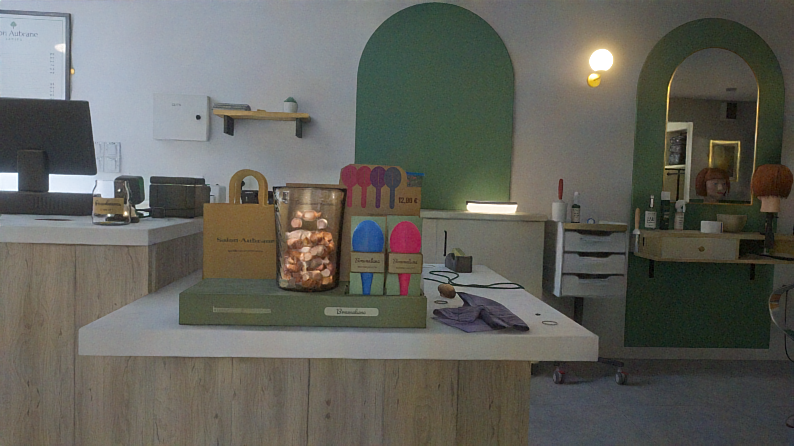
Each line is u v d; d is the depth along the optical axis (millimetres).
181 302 1086
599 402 2838
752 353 3679
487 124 3484
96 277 1394
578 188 3562
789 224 3667
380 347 1076
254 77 3396
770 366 3555
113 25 3328
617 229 3079
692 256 3302
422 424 1467
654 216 3485
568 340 1100
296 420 1445
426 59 3440
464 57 3455
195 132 3319
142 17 3337
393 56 3426
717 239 3307
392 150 3453
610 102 3550
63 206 1776
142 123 3365
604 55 3366
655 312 3614
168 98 3300
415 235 1139
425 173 3473
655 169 3569
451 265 1955
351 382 1450
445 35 3441
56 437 1406
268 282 1237
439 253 3097
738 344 3662
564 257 3085
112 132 3356
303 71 3414
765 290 3657
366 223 1134
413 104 3448
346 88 3436
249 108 3314
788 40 3609
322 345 1068
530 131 3524
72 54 3320
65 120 1772
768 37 3599
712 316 3641
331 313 1107
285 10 3390
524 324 1126
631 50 3543
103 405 1410
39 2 3294
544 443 2350
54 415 1403
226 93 3390
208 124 3368
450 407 1470
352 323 1110
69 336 1397
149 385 1416
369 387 1453
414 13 3423
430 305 1348
